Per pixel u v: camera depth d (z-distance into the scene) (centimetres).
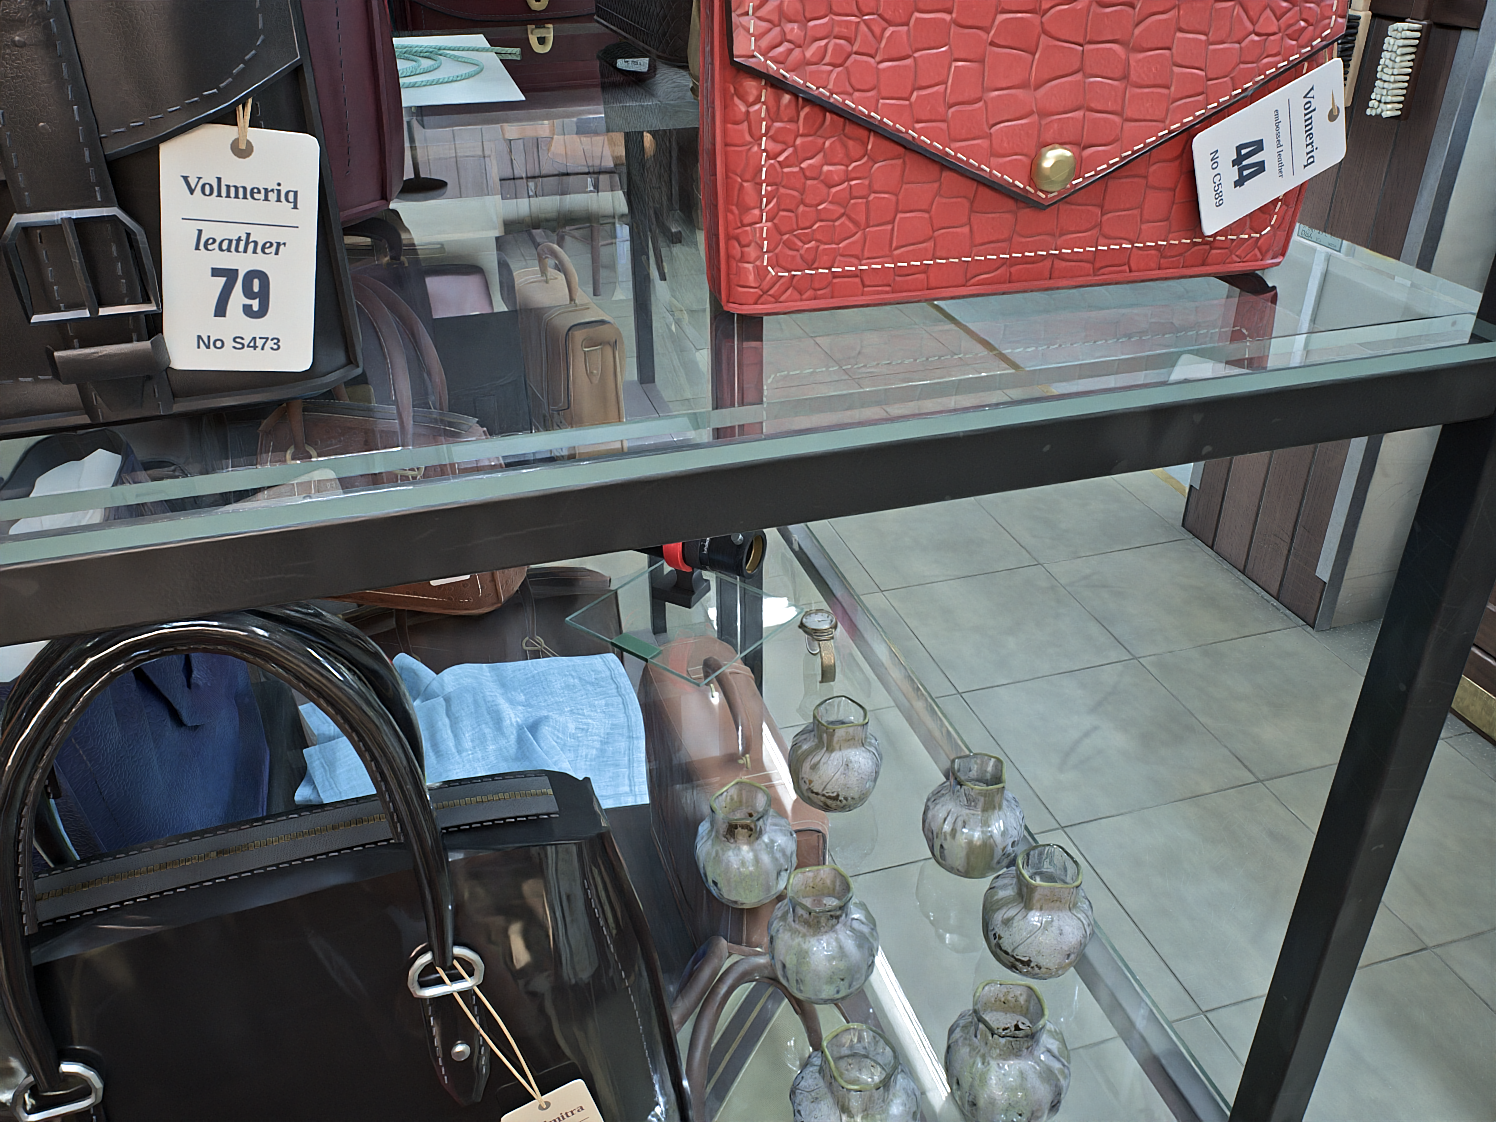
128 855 44.4
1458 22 168.1
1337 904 48.4
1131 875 164.8
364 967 44.0
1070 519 251.7
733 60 33.1
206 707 69.1
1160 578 231.3
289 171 28.5
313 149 28.5
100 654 37.5
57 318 27.4
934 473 32.7
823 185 35.6
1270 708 196.4
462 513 29.2
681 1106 52.4
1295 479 214.3
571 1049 47.3
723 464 30.7
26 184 26.2
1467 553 40.2
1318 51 37.0
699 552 96.5
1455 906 159.7
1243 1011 145.6
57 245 27.0
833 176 35.6
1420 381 36.3
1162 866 166.3
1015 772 183.3
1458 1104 134.7
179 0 25.8
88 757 56.2
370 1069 44.7
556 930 46.2
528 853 45.5
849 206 36.1
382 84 44.5
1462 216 180.5
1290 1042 52.7
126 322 28.3
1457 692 192.7
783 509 31.8
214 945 42.1
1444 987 148.4
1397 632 43.2
